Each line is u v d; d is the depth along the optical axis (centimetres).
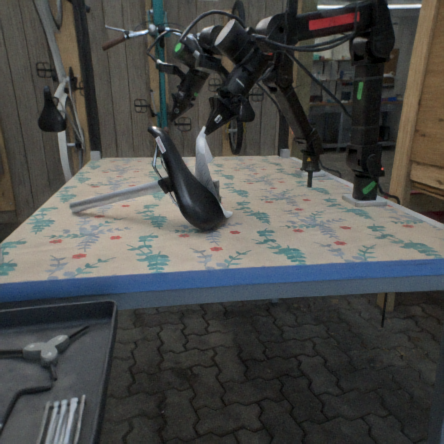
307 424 139.6
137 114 339.6
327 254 73.8
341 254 73.9
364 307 213.8
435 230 87.3
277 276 69.3
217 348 178.3
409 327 197.1
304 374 163.8
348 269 70.9
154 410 145.0
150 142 348.0
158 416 142.9
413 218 95.5
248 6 332.2
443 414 85.0
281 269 69.0
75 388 47.1
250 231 86.0
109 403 148.5
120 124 339.6
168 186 87.4
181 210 82.6
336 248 76.7
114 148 344.6
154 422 140.0
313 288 72.2
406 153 185.3
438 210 207.2
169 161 85.4
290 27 85.8
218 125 88.3
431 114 172.3
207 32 111.1
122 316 203.8
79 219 93.6
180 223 91.1
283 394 153.3
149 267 67.9
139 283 66.1
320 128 836.4
